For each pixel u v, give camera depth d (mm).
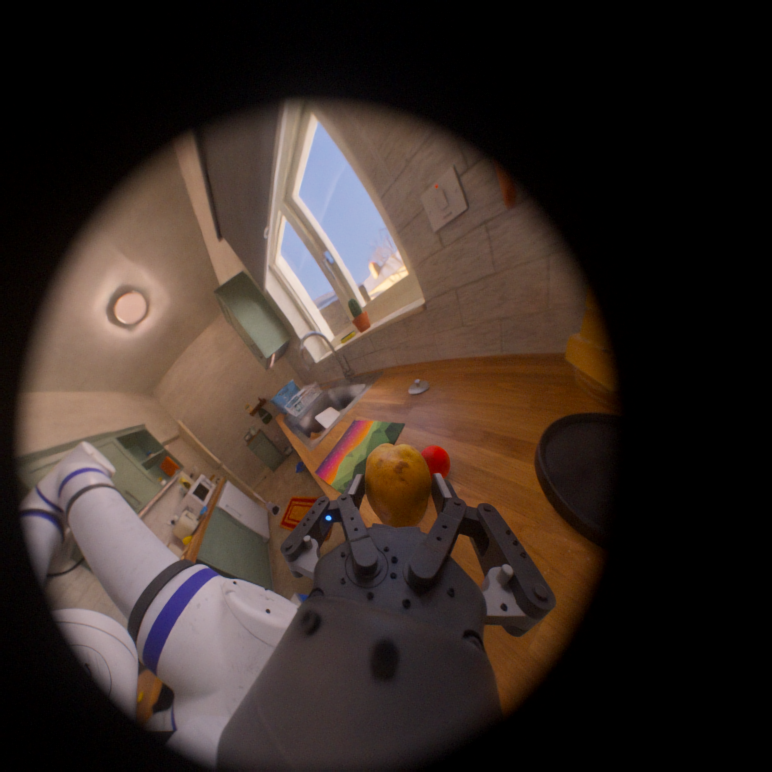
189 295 1226
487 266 135
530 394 132
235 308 925
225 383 2508
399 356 533
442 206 111
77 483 108
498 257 109
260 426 3020
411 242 212
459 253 159
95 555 80
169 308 1116
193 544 814
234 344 2381
